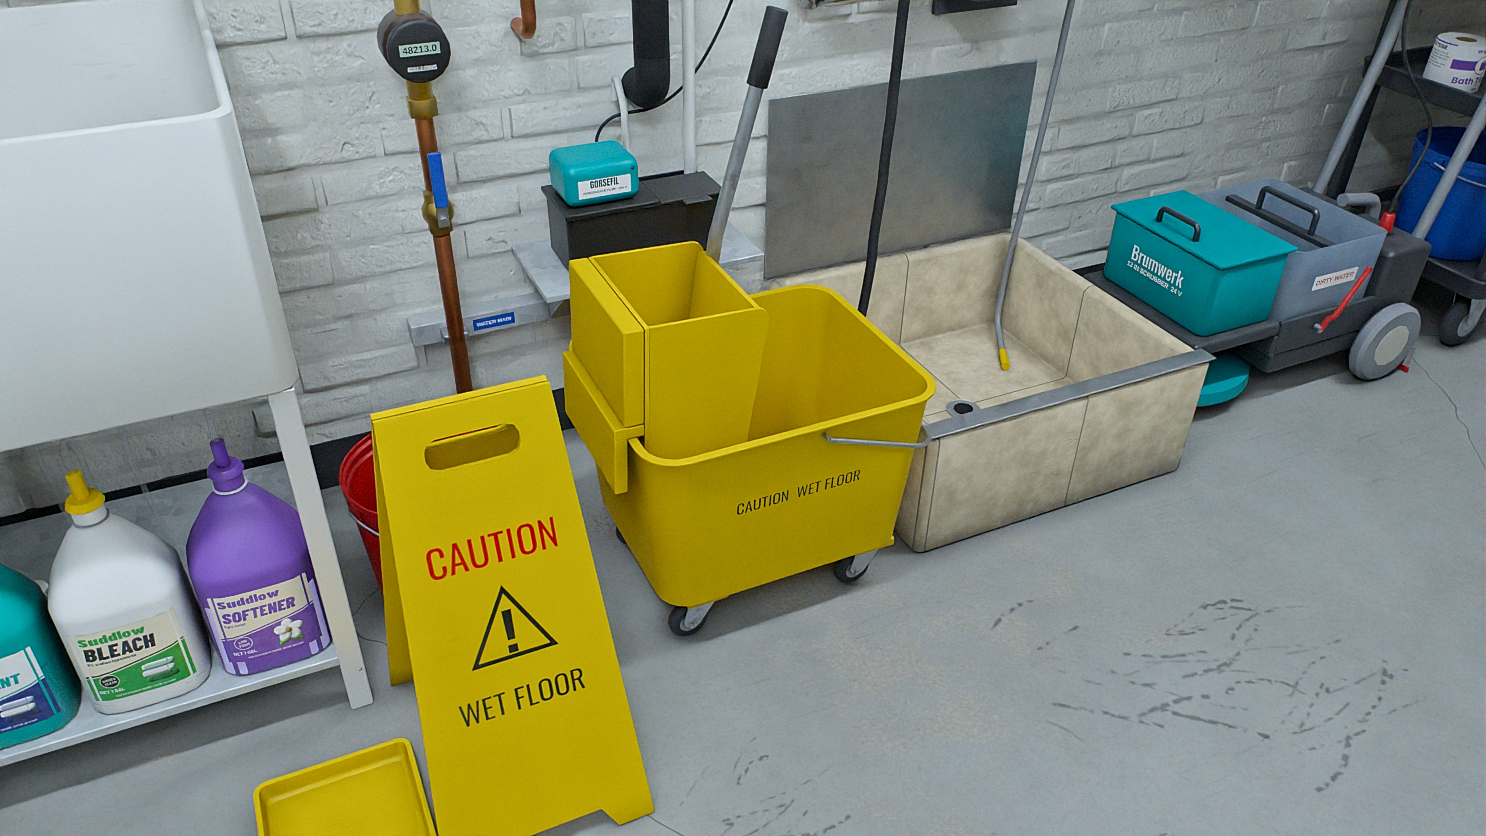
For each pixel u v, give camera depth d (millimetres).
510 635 1352
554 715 1406
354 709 1648
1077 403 1914
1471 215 2492
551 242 1956
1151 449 2081
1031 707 1668
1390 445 2238
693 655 1745
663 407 1531
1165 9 2355
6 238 1116
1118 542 1981
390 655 1618
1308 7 2525
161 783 1536
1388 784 1562
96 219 1142
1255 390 2400
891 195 2284
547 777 1424
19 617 1381
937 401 2283
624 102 1876
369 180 1818
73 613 1394
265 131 1714
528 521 1325
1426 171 2516
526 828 1431
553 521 1338
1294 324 2256
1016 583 1890
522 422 1291
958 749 1602
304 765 1564
